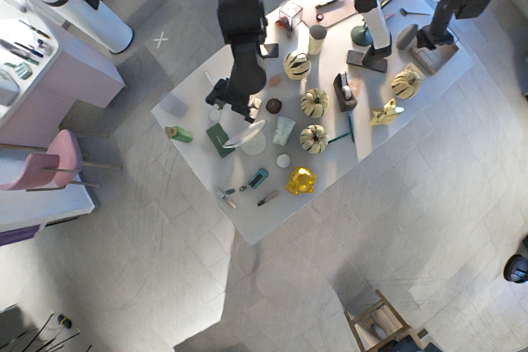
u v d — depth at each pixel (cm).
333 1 67.5
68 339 162.9
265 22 24.5
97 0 98.1
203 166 75.0
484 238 143.3
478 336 148.4
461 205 143.3
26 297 175.6
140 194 156.4
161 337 164.3
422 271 148.1
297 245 152.0
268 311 156.4
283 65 71.4
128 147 154.8
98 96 130.0
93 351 173.7
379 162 145.3
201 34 146.4
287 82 71.7
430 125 141.4
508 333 146.5
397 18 67.5
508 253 142.3
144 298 162.3
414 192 145.1
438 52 67.0
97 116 155.0
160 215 156.4
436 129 141.3
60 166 109.3
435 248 146.5
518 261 139.1
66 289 169.7
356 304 152.4
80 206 138.2
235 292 156.8
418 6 66.4
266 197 74.4
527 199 138.3
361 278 151.0
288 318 155.9
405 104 69.8
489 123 137.4
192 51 147.6
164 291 160.5
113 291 164.3
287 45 70.8
